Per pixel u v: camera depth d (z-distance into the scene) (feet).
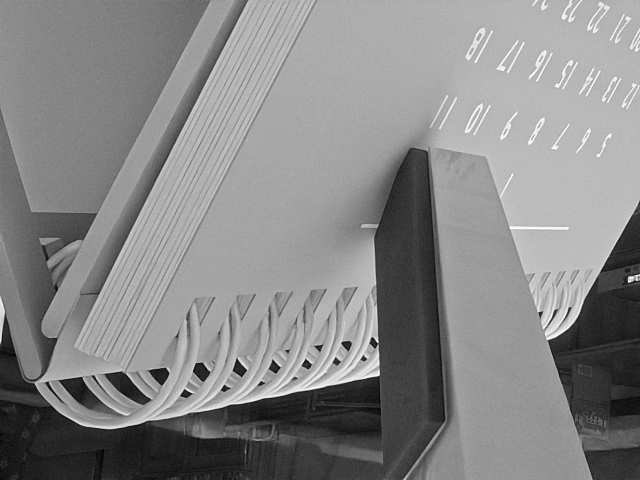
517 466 0.493
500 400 0.507
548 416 0.508
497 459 0.492
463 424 0.497
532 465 0.495
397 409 0.535
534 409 0.509
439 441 0.511
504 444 0.497
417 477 0.526
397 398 0.537
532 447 0.499
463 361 0.513
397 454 0.528
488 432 0.498
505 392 0.510
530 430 0.503
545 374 0.519
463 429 0.496
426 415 0.508
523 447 0.498
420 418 0.512
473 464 0.489
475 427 0.498
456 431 0.498
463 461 0.488
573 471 0.498
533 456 0.497
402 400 0.532
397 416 0.534
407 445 0.521
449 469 0.498
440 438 0.511
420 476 0.523
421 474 0.523
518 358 0.520
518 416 0.505
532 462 0.495
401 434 0.527
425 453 0.522
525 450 0.498
